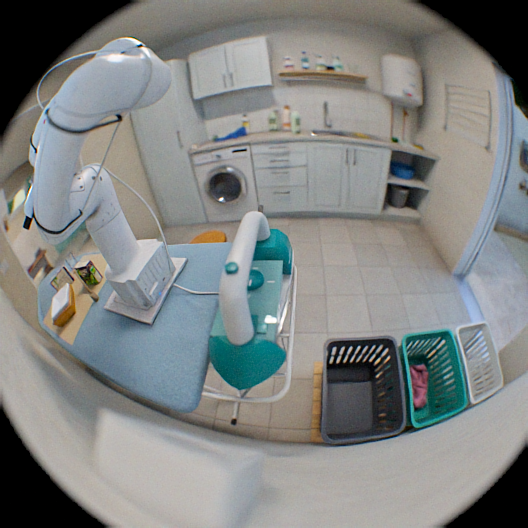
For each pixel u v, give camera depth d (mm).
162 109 1296
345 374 907
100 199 228
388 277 1483
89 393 242
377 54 991
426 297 1294
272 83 1381
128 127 1334
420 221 1952
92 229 240
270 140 1550
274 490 94
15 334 100
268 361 244
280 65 1334
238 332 235
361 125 1745
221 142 1655
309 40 1033
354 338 747
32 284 590
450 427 232
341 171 1710
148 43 669
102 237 258
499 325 911
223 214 2184
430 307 1226
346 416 750
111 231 267
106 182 231
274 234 376
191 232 2196
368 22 593
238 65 1164
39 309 361
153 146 1589
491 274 1310
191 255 457
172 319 333
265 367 244
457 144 974
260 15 709
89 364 255
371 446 355
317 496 78
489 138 544
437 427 333
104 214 244
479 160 767
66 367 354
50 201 103
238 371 235
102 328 319
